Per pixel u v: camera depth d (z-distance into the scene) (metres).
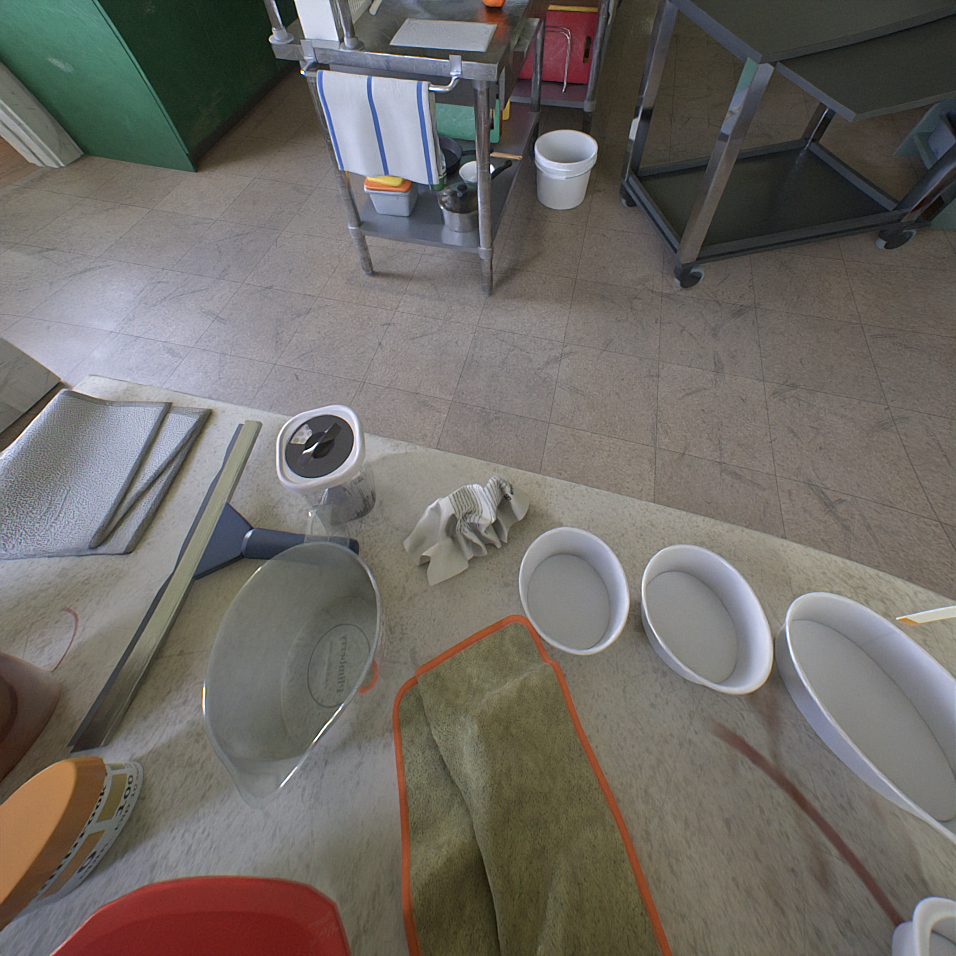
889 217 1.872
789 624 0.461
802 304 1.856
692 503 1.421
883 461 1.493
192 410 0.671
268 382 1.718
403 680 0.489
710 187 1.559
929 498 1.438
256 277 2.036
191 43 2.352
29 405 1.683
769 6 1.443
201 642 0.518
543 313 1.867
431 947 0.420
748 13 1.428
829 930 0.434
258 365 1.763
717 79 2.911
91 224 2.271
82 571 0.566
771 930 0.430
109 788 0.442
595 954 0.406
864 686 0.487
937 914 0.400
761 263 1.991
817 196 1.995
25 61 2.288
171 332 1.871
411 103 1.271
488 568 0.543
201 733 0.483
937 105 2.226
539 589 0.523
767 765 0.462
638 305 1.877
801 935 0.432
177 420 0.659
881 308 1.834
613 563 0.496
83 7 2.023
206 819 0.459
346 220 2.245
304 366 1.753
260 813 0.456
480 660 0.488
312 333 1.844
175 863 0.453
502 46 1.296
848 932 0.435
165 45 2.233
